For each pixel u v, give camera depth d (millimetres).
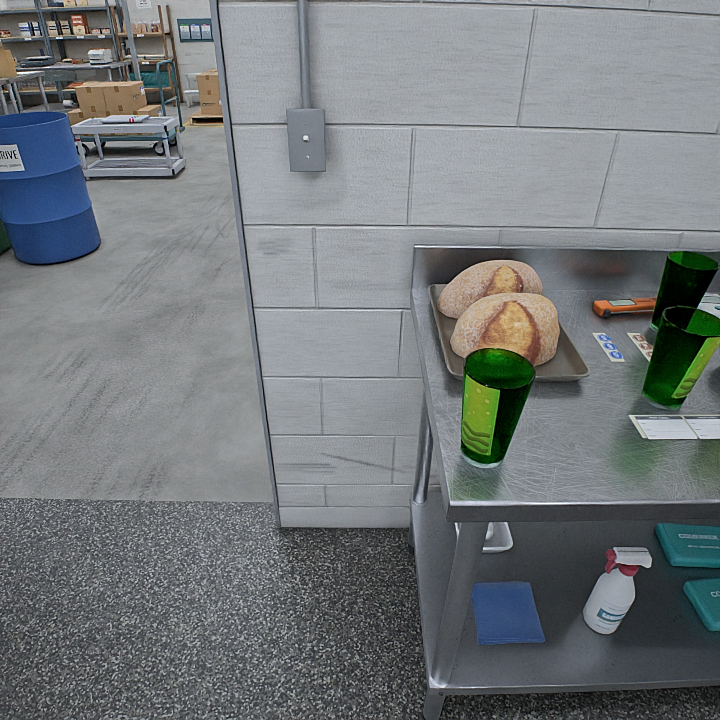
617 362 912
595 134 994
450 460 714
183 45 8532
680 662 1085
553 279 1128
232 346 2554
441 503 1451
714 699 1240
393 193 1062
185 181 4919
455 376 838
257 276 1169
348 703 1245
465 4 871
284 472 1535
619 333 993
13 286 3086
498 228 1106
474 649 1116
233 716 1216
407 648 1358
